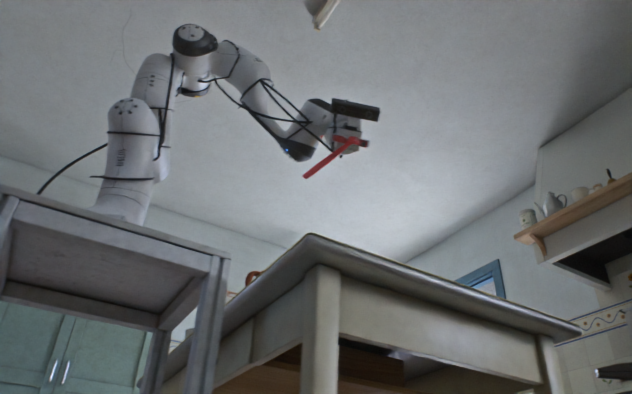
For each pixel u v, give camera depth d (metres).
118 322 1.184
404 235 4.259
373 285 0.947
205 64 1.379
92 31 2.620
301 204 3.914
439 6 2.434
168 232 3.953
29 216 0.816
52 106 3.094
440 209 3.911
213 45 1.363
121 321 1.178
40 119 3.195
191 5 2.473
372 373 1.211
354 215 4.022
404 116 3.070
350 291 0.909
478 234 3.950
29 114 3.160
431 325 0.981
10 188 0.818
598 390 2.753
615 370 2.334
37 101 3.062
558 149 3.065
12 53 2.758
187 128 3.223
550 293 3.213
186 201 3.929
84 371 2.783
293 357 1.115
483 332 1.054
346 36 2.596
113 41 2.669
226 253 0.980
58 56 2.766
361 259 0.874
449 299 0.994
